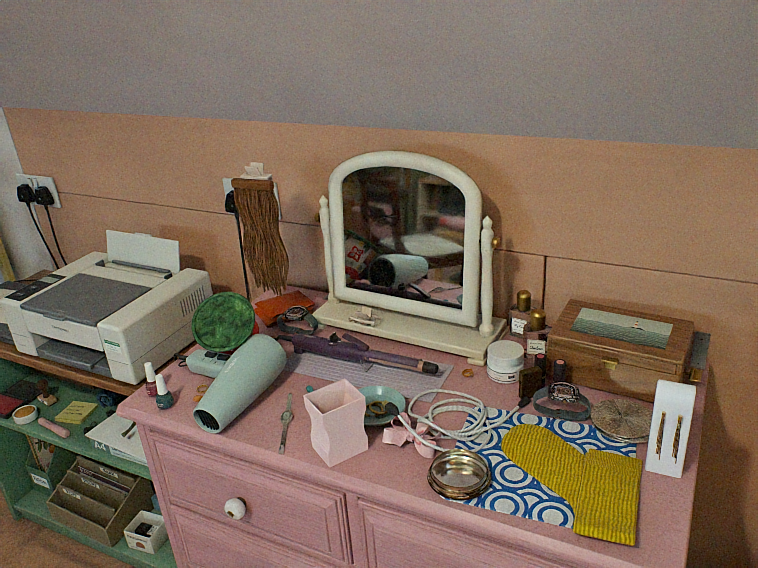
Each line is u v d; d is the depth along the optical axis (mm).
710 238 1149
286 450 1086
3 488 1993
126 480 1907
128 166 1714
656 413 942
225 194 1592
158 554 1821
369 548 1080
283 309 1463
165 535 1858
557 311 1341
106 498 1924
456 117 1212
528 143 1220
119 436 1662
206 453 1180
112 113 1659
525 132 1202
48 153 1833
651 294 1238
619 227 1211
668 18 813
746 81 896
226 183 1575
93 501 1878
